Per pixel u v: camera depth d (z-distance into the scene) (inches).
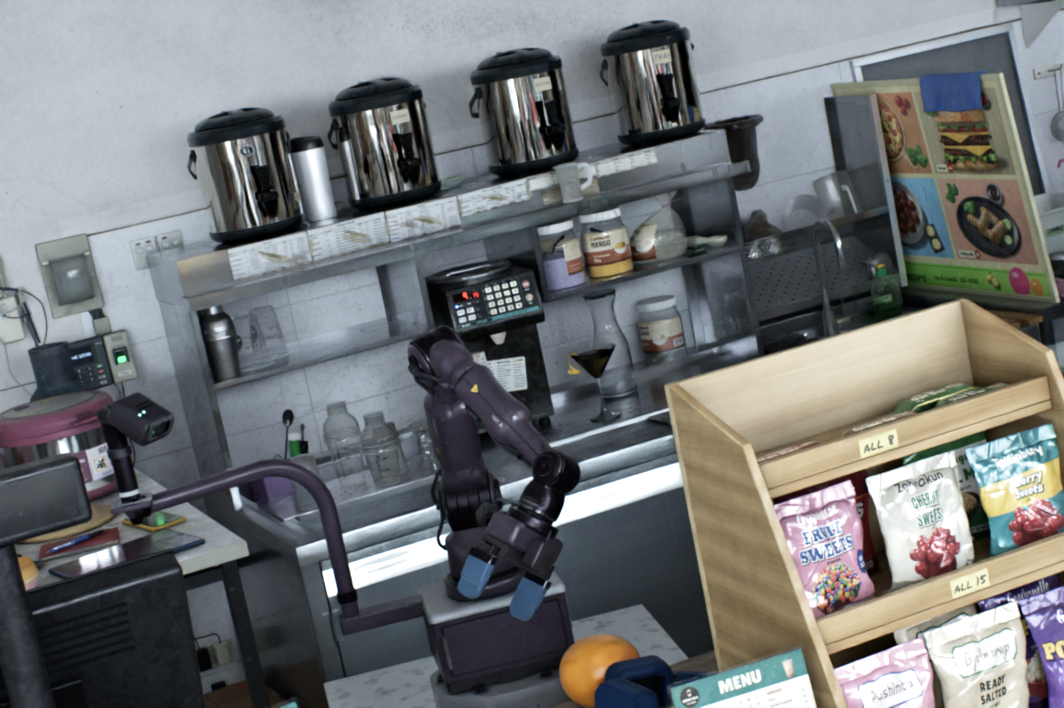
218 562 142.94
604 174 191.46
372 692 125.35
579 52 202.96
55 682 81.81
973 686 84.58
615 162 191.80
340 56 193.05
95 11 183.45
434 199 184.88
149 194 186.90
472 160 199.42
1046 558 86.46
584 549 172.74
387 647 166.29
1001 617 85.99
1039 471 88.08
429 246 181.98
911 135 203.32
